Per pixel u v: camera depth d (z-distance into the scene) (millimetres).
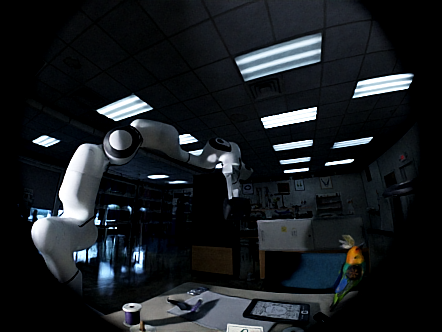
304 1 1700
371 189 7066
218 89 3093
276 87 3062
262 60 2509
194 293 570
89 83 2837
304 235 2452
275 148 5819
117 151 542
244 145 5534
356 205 7853
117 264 3365
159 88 3046
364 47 2169
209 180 3479
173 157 767
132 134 578
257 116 3938
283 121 4162
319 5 1723
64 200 487
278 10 1819
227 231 3018
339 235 2282
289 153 6274
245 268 3362
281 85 2995
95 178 543
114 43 2165
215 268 2879
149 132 656
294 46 2267
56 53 2184
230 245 2919
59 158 6716
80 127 3955
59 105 3364
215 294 562
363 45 2140
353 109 3625
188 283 672
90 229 533
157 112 3753
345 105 3500
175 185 12393
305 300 478
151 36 2113
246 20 1945
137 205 4359
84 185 510
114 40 2121
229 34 2121
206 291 589
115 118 3954
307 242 2405
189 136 4901
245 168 767
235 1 1742
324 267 728
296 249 2431
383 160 5696
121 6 1726
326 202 8443
